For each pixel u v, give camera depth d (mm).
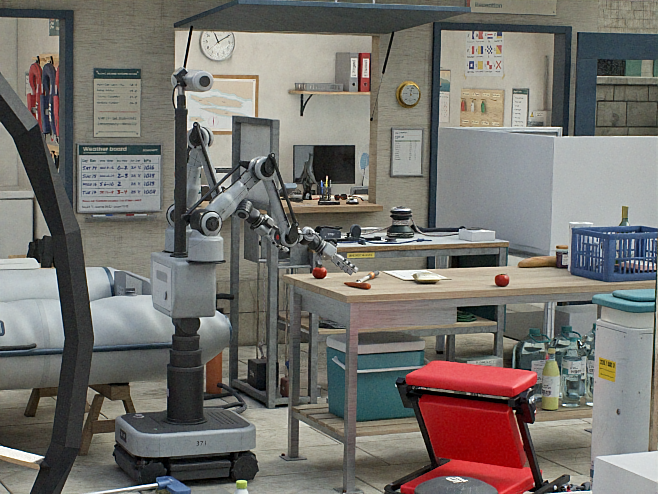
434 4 10795
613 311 5939
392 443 7866
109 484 7002
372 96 10783
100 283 8331
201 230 6862
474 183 9822
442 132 10162
